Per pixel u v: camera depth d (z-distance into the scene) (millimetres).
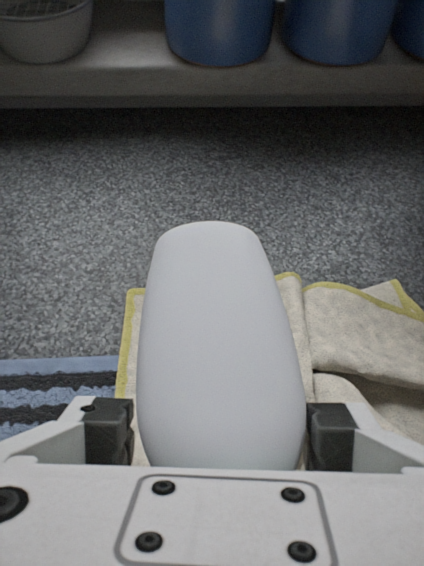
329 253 286
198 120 358
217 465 104
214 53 308
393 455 98
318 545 59
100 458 111
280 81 333
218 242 134
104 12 361
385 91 343
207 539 60
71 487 70
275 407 111
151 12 363
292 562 56
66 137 343
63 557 57
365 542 59
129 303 259
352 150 343
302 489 70
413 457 94
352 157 338
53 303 260
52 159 329
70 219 296
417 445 99
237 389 111
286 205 309
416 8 314
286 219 301
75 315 256
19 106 362
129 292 263
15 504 65
